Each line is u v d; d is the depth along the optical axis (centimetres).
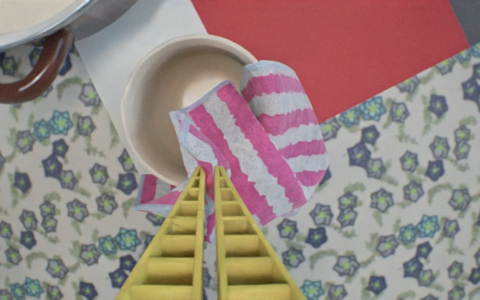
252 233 12.4
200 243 11.3
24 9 31.0
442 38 30.0
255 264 10.4
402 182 31.4
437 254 32.0
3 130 32.5
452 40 29.9
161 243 11.6
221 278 9.6
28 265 33.8
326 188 31.8
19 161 32.7
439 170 31.2
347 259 32.3
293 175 21.9
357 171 31.5
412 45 30.2
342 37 30.4
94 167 32.4
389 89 30.7
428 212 31.6
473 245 31.7
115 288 33.6
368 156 31.3
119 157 32.2
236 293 9.1
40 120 32.2
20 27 30.7
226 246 11.7
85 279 33.6
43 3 30.9
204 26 30.8
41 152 32.5
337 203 31.9
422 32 30.0
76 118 32.1
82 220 33.0
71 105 32.0
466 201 31.3
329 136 31.3
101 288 33.6
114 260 33.3
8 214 33.3
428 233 31.8
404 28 30.0
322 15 30.3
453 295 32.3
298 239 32.3
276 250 32.5
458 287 32.2
